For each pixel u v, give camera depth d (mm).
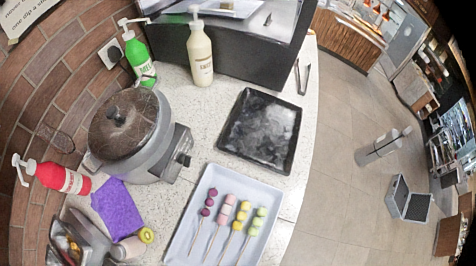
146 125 292
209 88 530
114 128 284
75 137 399
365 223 1082
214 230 360
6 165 136
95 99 431
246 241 348
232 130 459
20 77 127
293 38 304
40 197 276
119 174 282
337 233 1086
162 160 328
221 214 354
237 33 361
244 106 493
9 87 102
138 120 292
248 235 353
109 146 273
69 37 220
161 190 402
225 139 442
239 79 547
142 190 401
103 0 236
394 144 797
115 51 375
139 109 301
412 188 1131
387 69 2039
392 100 1785
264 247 326
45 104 244
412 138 1463
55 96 270
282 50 353
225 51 436
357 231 1063
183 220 354
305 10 221
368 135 1467
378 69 2173
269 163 421
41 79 199
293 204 383
